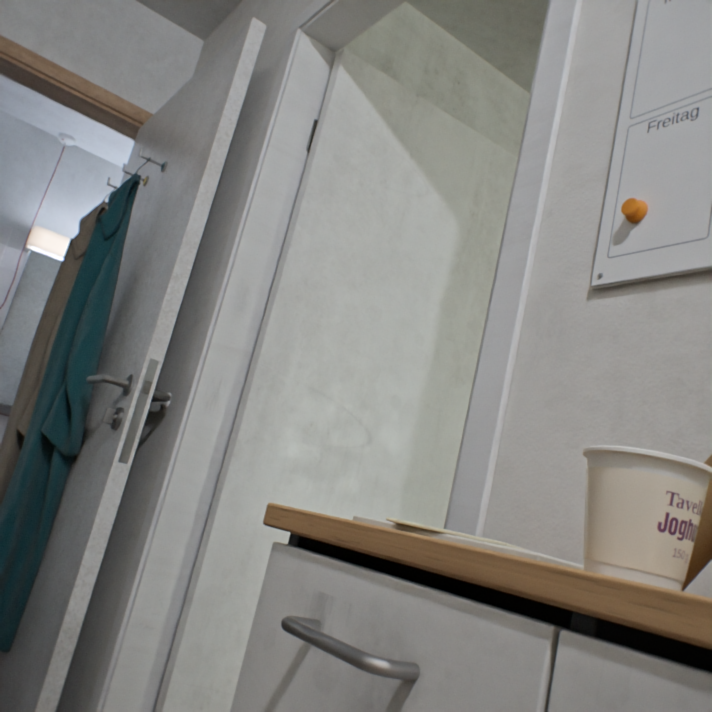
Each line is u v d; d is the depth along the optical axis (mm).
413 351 1914
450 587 713
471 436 863
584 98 915
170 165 2024
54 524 1778
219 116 1788
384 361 1862
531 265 886
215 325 1673
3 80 3394
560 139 926
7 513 1735
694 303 693
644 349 722
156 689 1538
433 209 1990
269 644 569
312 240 1779
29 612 1704
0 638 1720
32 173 3762
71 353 1805
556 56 970
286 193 1801
